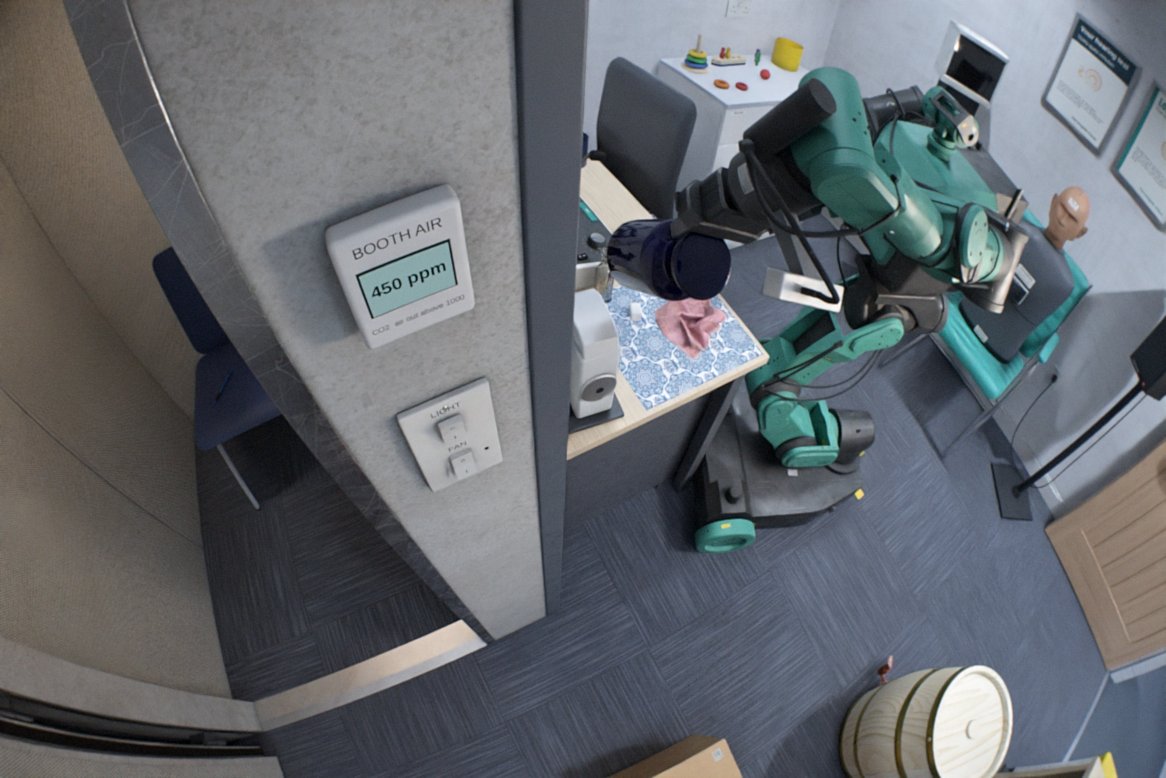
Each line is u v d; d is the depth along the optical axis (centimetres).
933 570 155.7
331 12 16.5
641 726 133.5
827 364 114.9
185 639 116.9
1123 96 70.9
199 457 173.0
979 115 143.0
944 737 84.8
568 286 39.3
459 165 26.9
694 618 151.0
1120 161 85.4
